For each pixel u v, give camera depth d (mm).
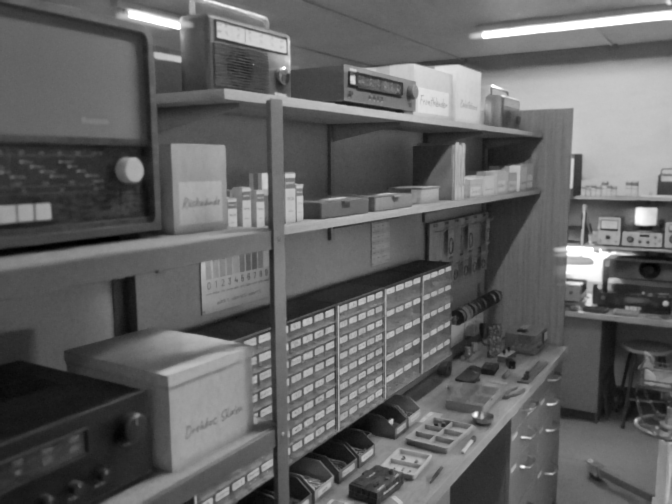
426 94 2133
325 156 2112
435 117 2202
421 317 2486
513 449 2699
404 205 2031
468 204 2465
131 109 1018
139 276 1479
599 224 4904
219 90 1269
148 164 1055
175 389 1046
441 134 2720
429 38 4635
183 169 1109
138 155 1038
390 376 2291
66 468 900
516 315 3510
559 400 3214
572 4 3661
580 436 4471
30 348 1259
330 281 2191
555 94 5222
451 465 2067
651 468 3998
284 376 1237
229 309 1755
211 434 1123
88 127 953
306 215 1646
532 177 3333
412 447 2200
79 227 946
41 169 894
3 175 849
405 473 1971
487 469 2721
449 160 2396
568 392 4738
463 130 2557
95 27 952
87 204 962
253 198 1430
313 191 2066
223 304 1728
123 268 895
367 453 2092
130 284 1432
